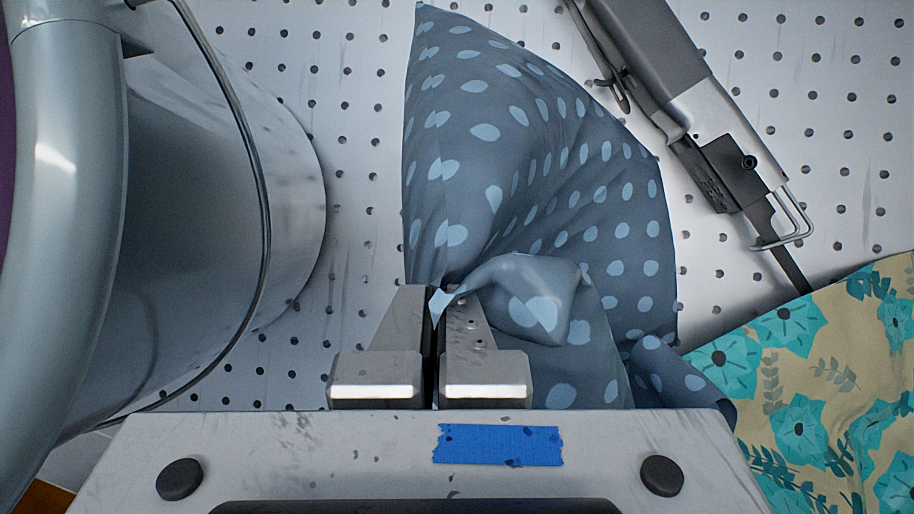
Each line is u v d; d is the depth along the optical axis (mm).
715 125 319
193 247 190
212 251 205
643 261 322
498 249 222
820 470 302
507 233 219
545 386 160
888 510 346
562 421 85
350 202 378
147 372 201
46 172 107
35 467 121
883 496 347
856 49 347
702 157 322
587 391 167
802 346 310
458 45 247
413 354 101
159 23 187
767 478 287
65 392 117
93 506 73
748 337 310
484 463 78
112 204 116
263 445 81
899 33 345
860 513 295
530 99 216
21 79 108
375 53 375
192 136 185
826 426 322
